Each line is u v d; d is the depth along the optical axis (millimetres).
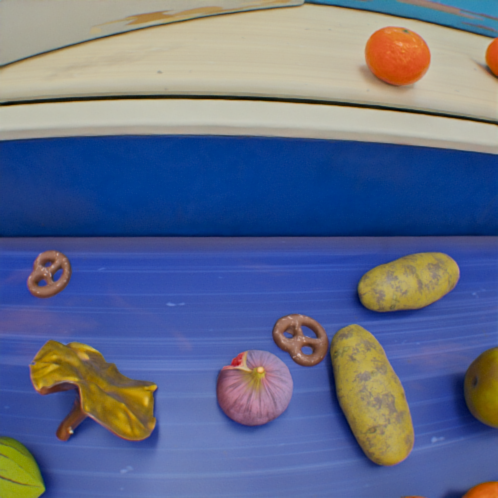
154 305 293
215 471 221
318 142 276
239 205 322
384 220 351
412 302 288
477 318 309
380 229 362
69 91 262
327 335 290
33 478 181
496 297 325
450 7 426
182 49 315
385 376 236
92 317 281
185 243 333
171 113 255
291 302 306
